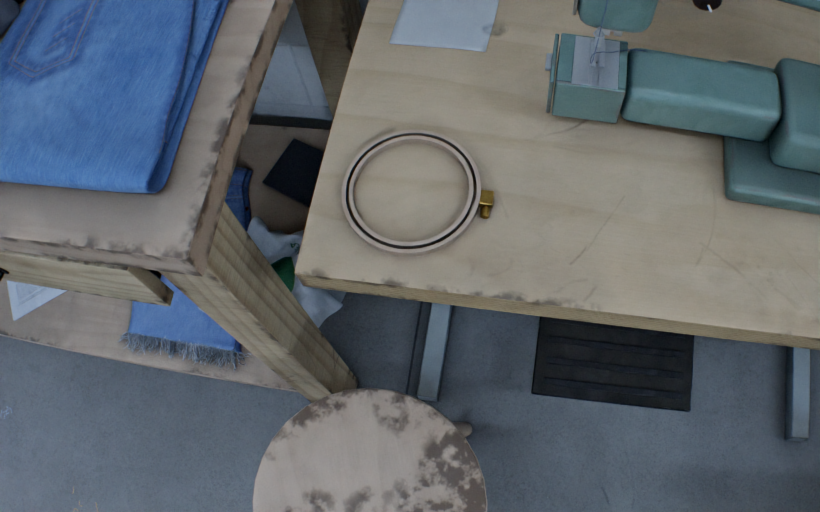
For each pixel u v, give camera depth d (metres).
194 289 0.717
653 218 0.706
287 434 0.885
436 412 0.899
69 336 1.250
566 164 0.724
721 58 0.777
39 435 1.355
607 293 0.678
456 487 0.867
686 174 0.723
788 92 0.658
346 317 1.461
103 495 1.320
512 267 0.686
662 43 0.782
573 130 0.738
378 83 0.756
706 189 0.718
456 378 1.421
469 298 0.685
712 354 1.444
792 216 0.710
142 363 1.236
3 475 1.319
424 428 0.891
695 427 1.393
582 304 0.674
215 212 0.579
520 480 1.356
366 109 0.745
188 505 1.322
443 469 0.874
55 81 0.554
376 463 0.875
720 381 1.425
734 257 0.693
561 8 0.796
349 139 0.732
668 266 0.689
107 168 0.517
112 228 0.543
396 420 0.894
